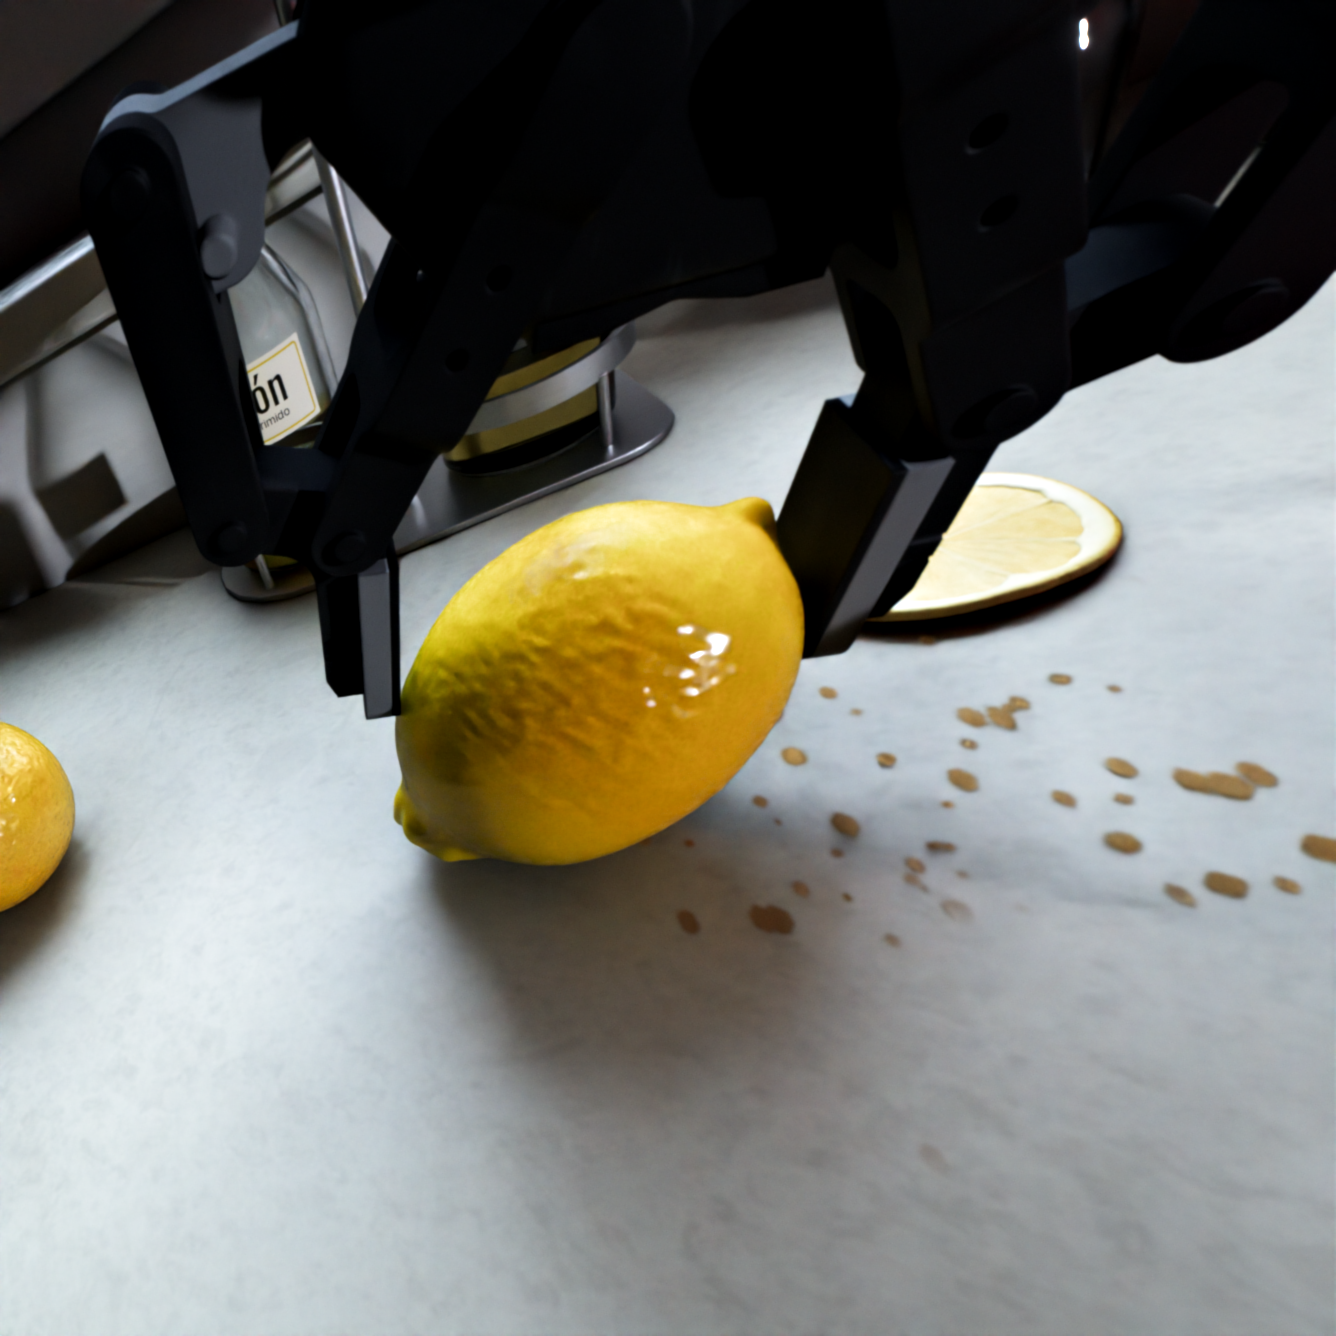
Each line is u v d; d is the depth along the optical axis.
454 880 0.175
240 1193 0.152
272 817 0.218
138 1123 0.174
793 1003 0.128
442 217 0.091
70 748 0.300
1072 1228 0.097
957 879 0.128
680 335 0.279
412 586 0.259
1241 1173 0.093
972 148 0.077
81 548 0.410
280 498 0.125
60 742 0.307
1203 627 0.134
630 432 0.250
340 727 0.229
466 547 0.258
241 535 0.124
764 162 0.083
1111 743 0.129
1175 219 0.092
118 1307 0.149
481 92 0.082
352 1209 0.140
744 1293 0.108
